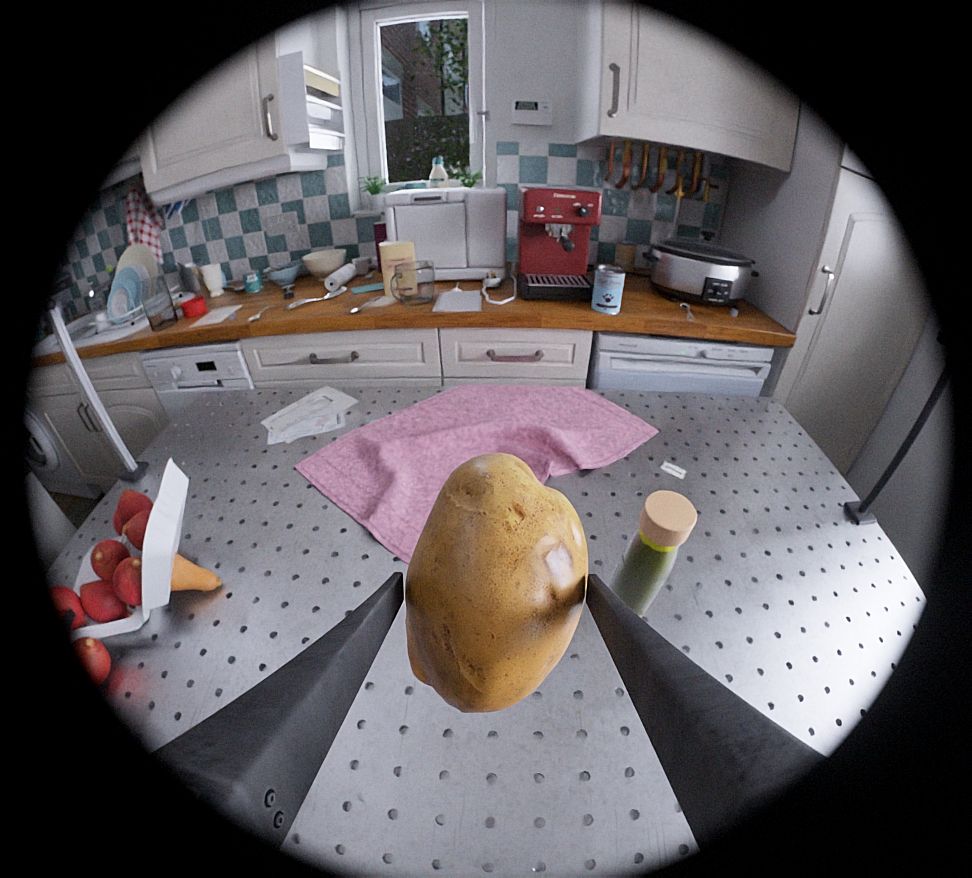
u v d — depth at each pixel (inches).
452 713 15.64
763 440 31.77
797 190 31.58
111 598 16.31
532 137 44.36
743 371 40.39
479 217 40.53
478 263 43.93
